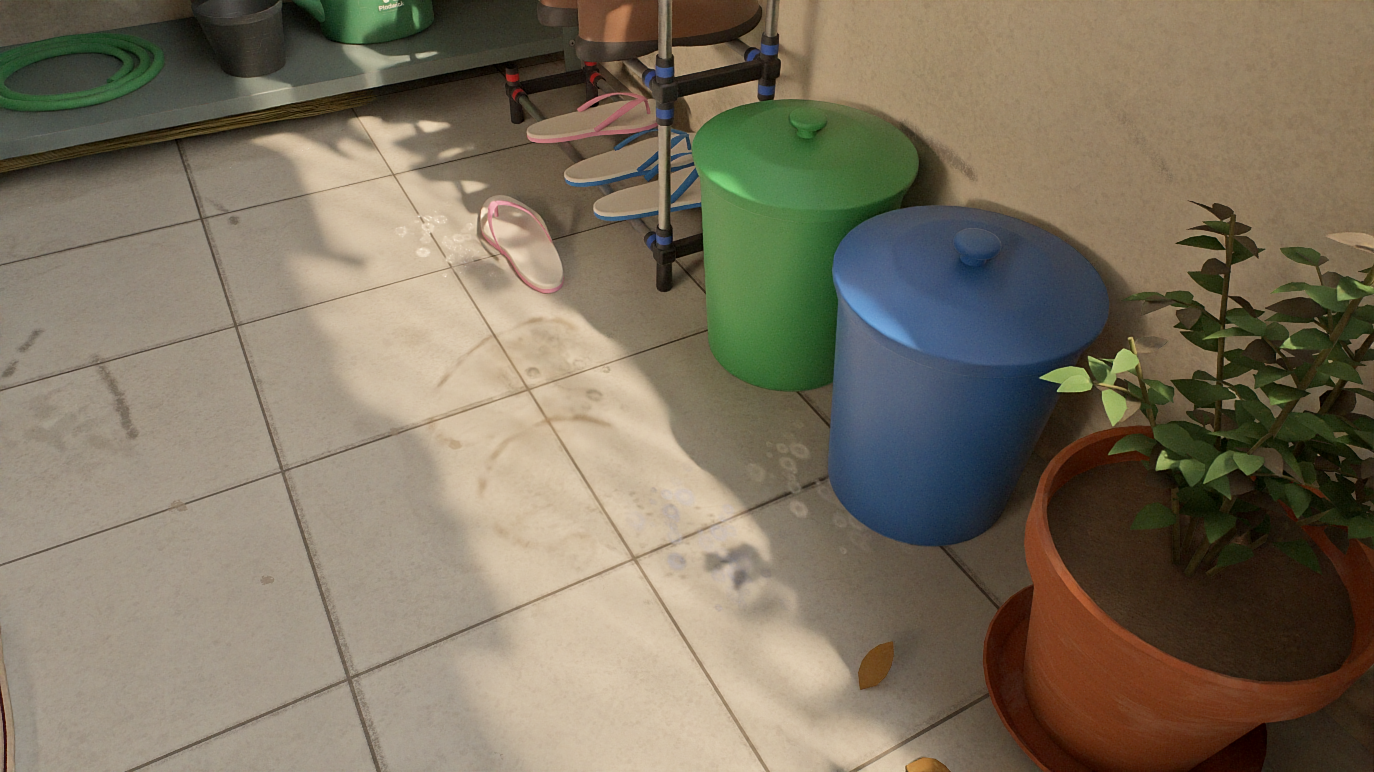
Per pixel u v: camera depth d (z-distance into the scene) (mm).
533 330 1299
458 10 1880
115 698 885
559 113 1775
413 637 939
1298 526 686
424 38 1775
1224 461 607
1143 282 932
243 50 1597
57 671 904
